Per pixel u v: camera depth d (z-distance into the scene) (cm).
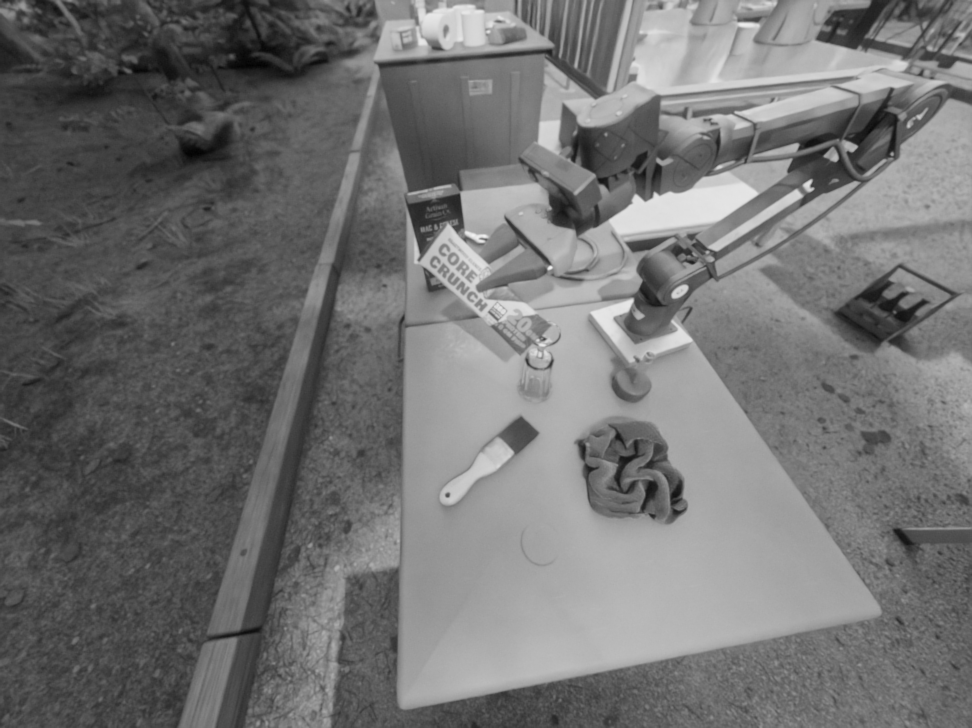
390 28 180.7
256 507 108.3
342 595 101.5
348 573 105.4
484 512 45.4
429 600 39.6
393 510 116.5
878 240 200.4
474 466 48.0
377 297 187.0
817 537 41.9
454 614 38.6
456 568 41.5
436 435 52.7
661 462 45.3
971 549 102.5
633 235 178.0
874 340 153.9
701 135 32.8
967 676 85.6
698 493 45.7
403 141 158.9
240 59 488.1
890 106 35.0
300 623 98.1
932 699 83.4
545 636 37.1
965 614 93.1
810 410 133.3
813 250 197.1
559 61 169.8
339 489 121.8
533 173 35.7
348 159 283.2
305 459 129.5
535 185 103.5
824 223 213.9
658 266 51.0
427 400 56.8
